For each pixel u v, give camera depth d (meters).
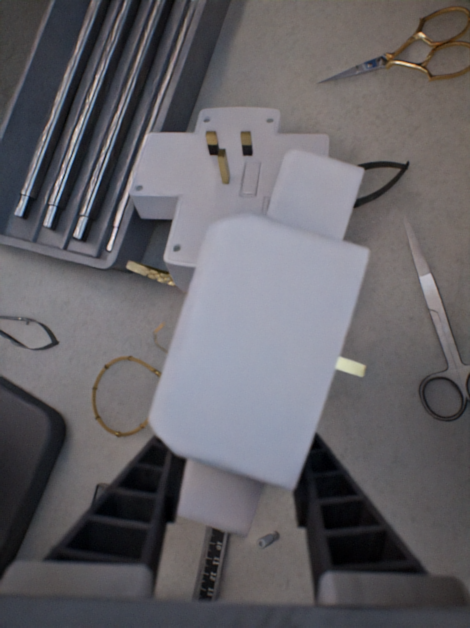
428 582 0.084
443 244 0.306
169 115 0.377
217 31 0.407
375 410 0.302
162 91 0.400
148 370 0.373
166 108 0.367
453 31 0.333
